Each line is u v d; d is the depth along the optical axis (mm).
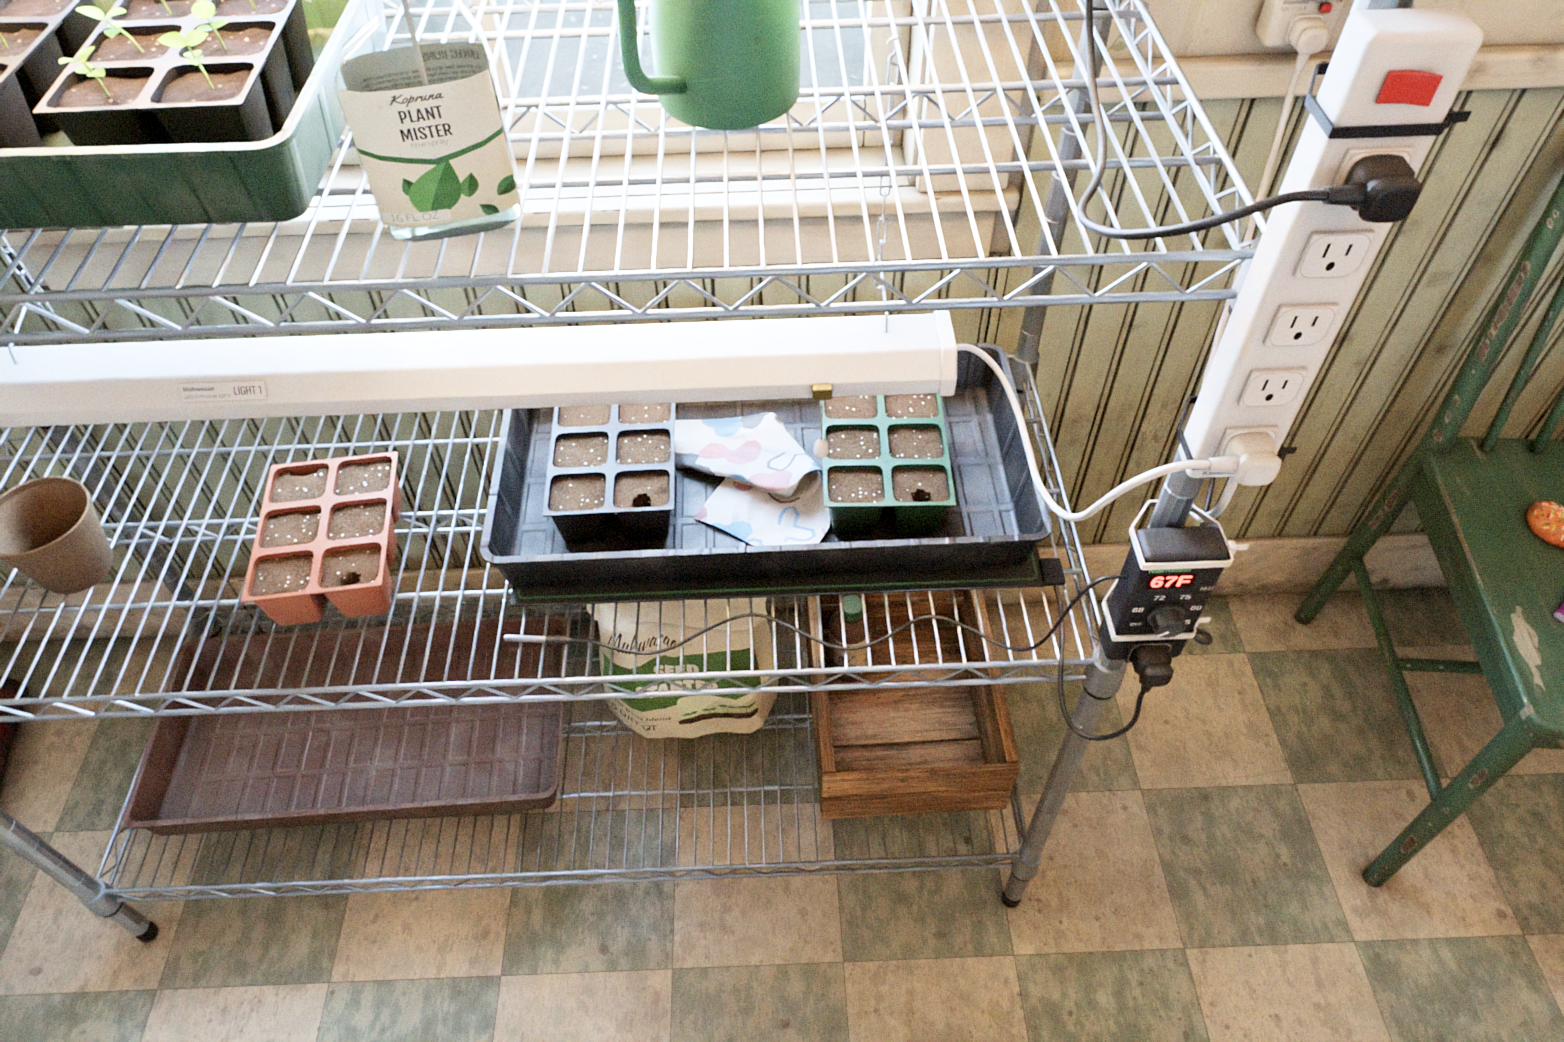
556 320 667
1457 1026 1360
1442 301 1332
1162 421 1480
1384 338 1376
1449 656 1712
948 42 1049
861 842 1531
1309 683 1685
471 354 949
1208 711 1656
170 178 648
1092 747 1621
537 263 1237
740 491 1125
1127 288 1299
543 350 951
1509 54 1074
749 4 681
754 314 668
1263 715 1650
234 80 691
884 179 1197
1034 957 1424
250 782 1432
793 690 1021
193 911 1486
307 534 1047
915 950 1433
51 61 735
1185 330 1355
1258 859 1504
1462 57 505
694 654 1344
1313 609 1717
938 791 1343
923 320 967
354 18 736
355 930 1465
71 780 1618
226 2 763
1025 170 706
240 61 694
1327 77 536
